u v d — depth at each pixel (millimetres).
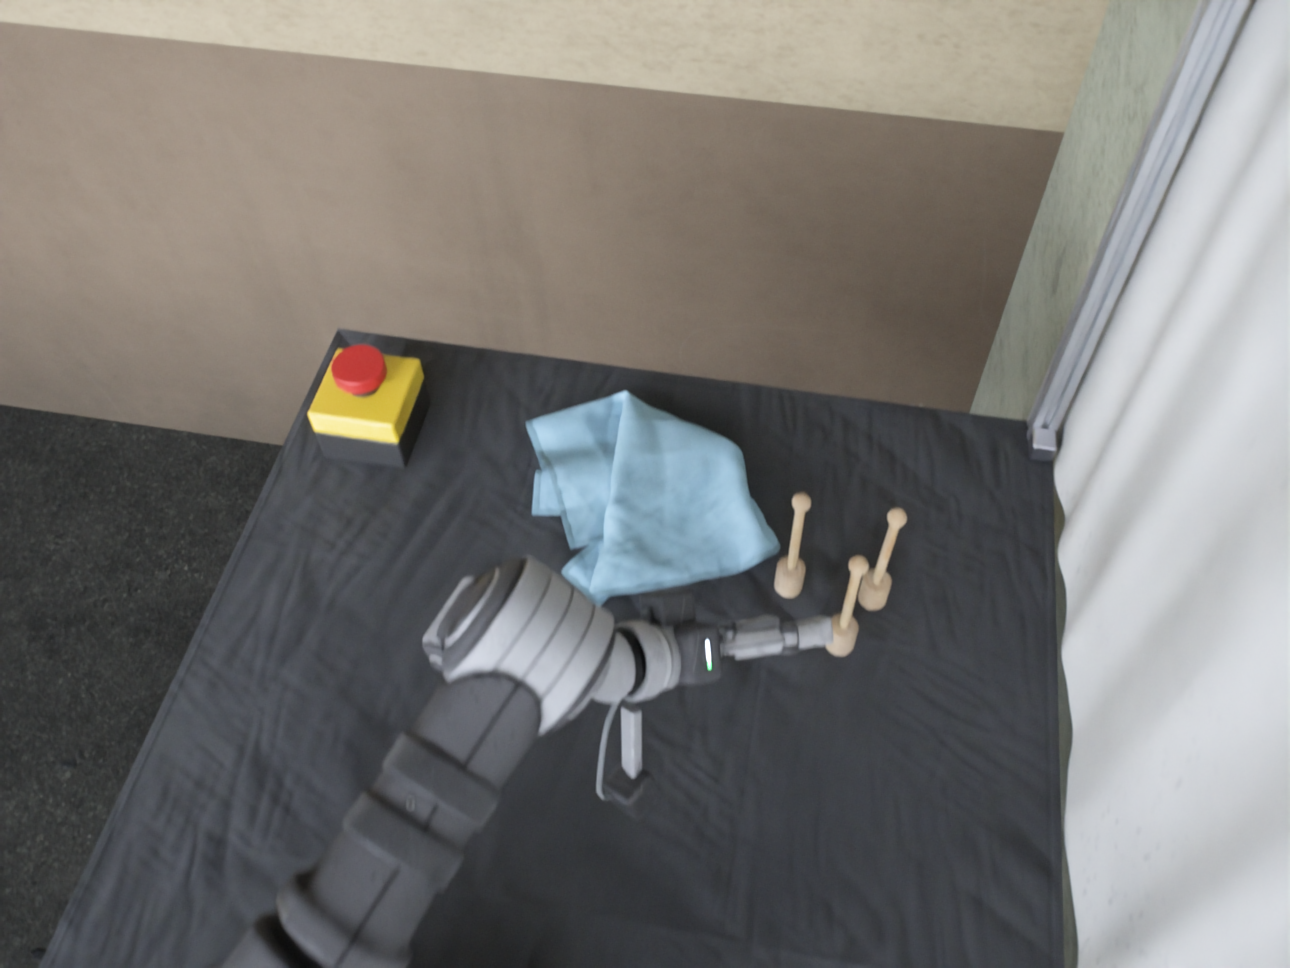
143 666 1760
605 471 880
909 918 699
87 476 1972
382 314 1678
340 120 1401
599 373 957
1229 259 592
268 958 403
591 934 695
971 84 1207
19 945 1522
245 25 1315
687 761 758
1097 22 1128
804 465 900
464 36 1273
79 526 1912
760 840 727
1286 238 521
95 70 1408
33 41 1390
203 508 1931
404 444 889
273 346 1786
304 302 1688
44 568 1865
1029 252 1337
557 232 1484
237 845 729
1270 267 534
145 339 1832
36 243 1692
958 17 1151
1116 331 776
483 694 439
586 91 1302
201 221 1590
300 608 829
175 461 1989
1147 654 635
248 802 745
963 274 1417
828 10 1170
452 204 1478
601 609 473
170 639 1786
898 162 1302
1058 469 881
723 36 1215
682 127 1318
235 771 758
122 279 1722
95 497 1946
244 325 1757
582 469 882
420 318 1669
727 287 1507
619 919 700
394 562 851
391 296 1642
